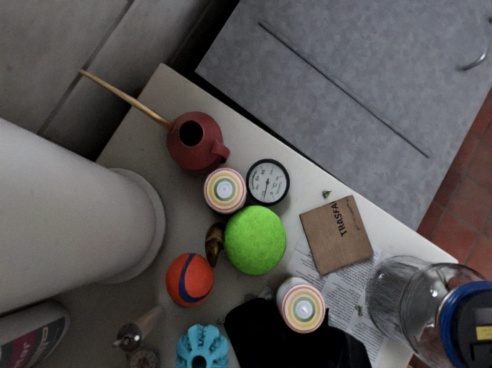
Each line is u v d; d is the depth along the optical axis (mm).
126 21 552
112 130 696
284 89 691
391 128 726
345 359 475
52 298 517
